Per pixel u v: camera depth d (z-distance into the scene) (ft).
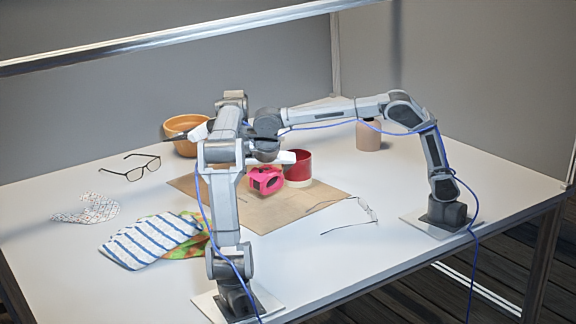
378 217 5.348
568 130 5.439
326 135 6.886
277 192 5.799
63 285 4.735
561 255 8.708
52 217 5.576
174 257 4.934
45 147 6.270
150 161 6.246
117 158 6.648
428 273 8.509
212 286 4.629
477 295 7.208
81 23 5.856
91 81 6.184
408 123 4.527
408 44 6.562
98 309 4.464
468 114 6.305
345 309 7.946
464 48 5.978
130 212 5.640
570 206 9.814
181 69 6.638
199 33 2.954
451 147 6.462
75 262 4.994
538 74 5.438
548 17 5.125
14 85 5.814
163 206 5.704
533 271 6.293
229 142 4.129
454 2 5.836
